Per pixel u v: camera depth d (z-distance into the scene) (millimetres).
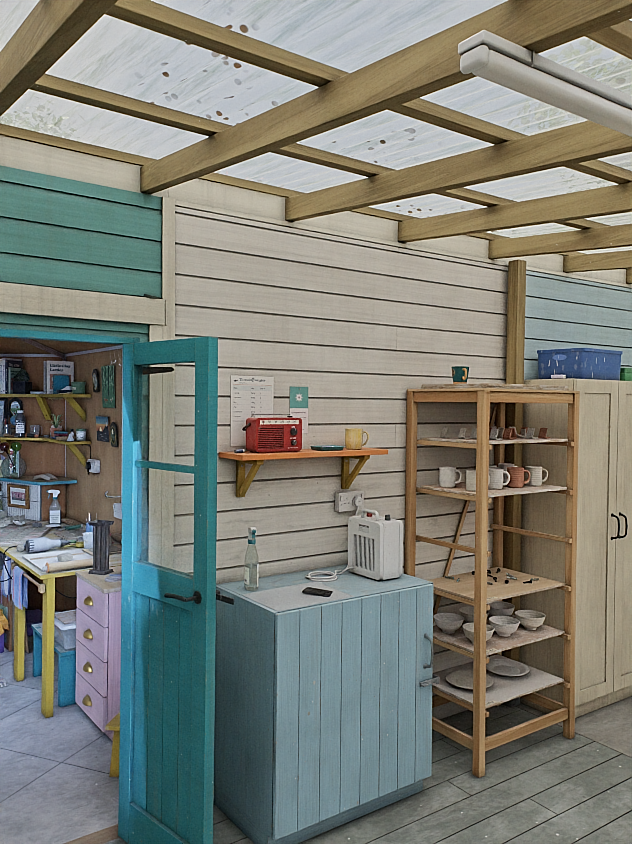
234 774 2832
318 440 3271
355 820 2884
